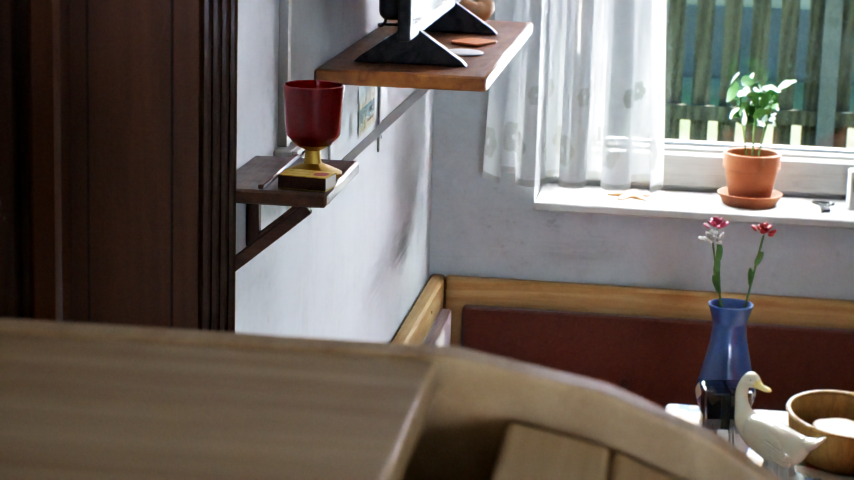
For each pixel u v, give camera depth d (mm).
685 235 3847
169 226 1518
